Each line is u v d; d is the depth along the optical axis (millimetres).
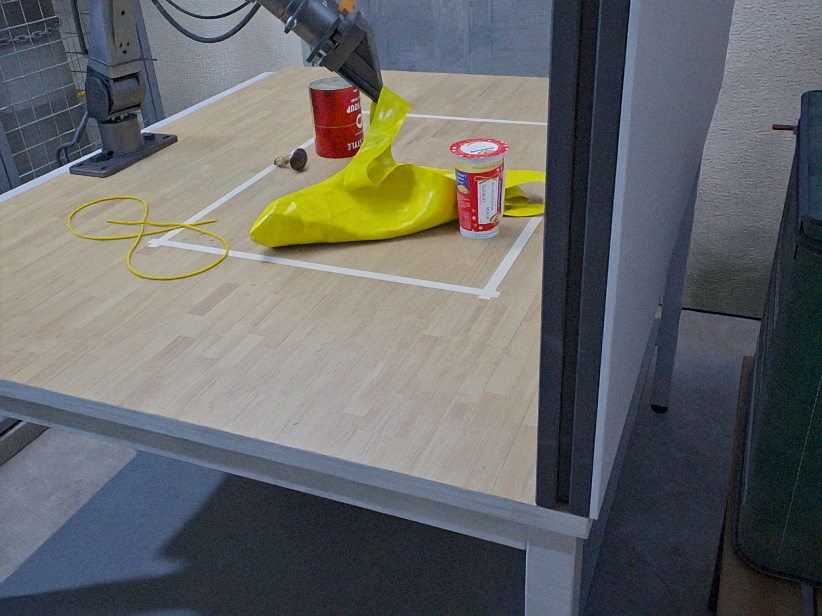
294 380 750
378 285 904
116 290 927
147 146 1354
